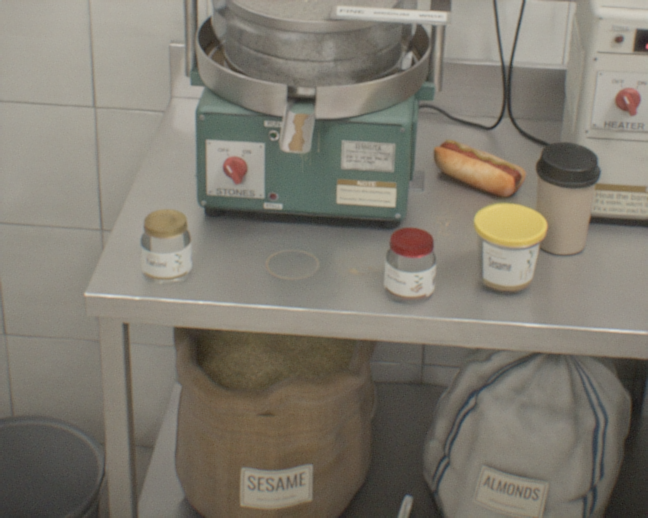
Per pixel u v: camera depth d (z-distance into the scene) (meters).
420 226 1.990
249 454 2.094
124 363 1.908
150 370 2.631
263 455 2.084
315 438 2.094
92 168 2.439
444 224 1.998
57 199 2.473
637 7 1.873
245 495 2.104
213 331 2.258
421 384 2.607
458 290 1.845
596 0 1.894
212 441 2.111
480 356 2.205
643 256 1.940
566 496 2.089
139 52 2.331
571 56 2.046
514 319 1.789
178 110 2.297
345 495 2.233
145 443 2.712
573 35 2.037
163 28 2.308
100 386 2.656
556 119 2.313
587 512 2.135
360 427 2.183
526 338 1.790
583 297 1.841
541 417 2.068
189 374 2.069
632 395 2.586
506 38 2.275
